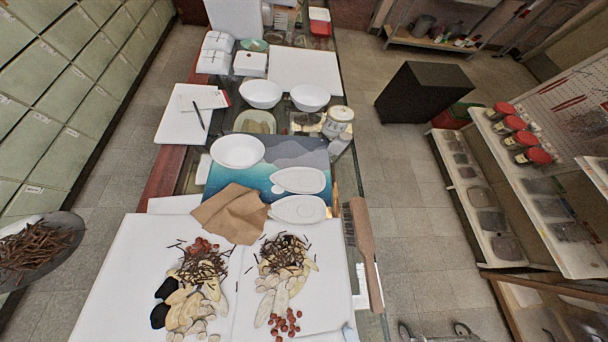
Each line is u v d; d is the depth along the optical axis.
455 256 1.436
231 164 0.521
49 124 1.052
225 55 0.704
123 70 1.528
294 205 0.495
